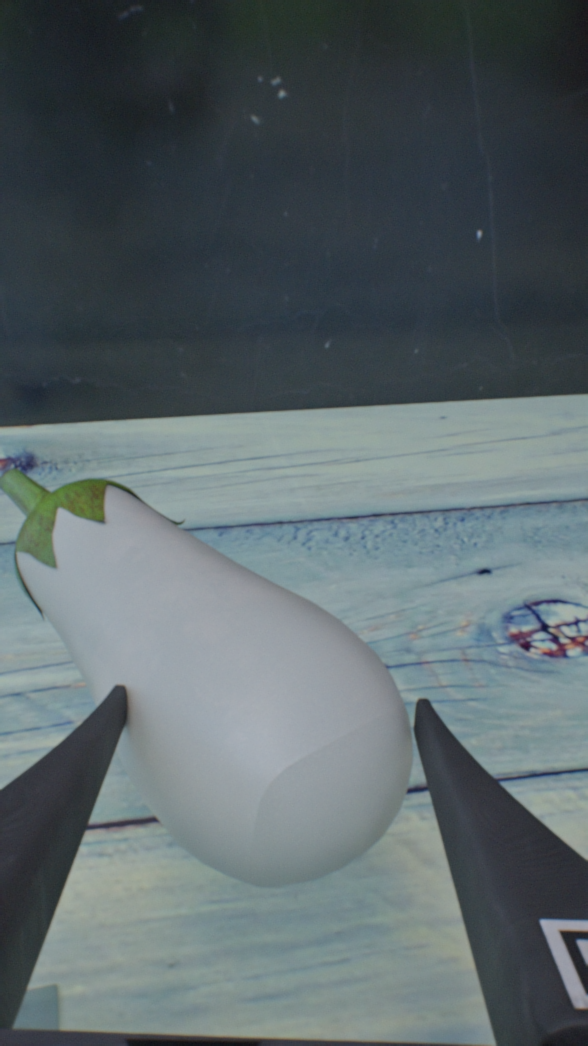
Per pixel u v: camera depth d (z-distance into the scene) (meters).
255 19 0.467
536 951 0.132
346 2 0.468
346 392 0.622
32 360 0.572
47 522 0.276
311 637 0.227
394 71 0.493
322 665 0.221
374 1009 0.307
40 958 0.318
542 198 0.553
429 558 0.501
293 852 0.211
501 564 0.498
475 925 0.155
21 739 0.395
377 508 0.537
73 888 0.340
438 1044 0.109
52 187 0.506
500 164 0.535
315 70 0.487
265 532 0.516
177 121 0.493
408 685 0.426
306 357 0.600
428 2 0.474
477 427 0.613
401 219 0.548
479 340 0.611
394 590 0.479
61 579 0.267
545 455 0.587
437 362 0.617
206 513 0.529
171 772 0.217
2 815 0.160
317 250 0.553
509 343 0.616
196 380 0.598
